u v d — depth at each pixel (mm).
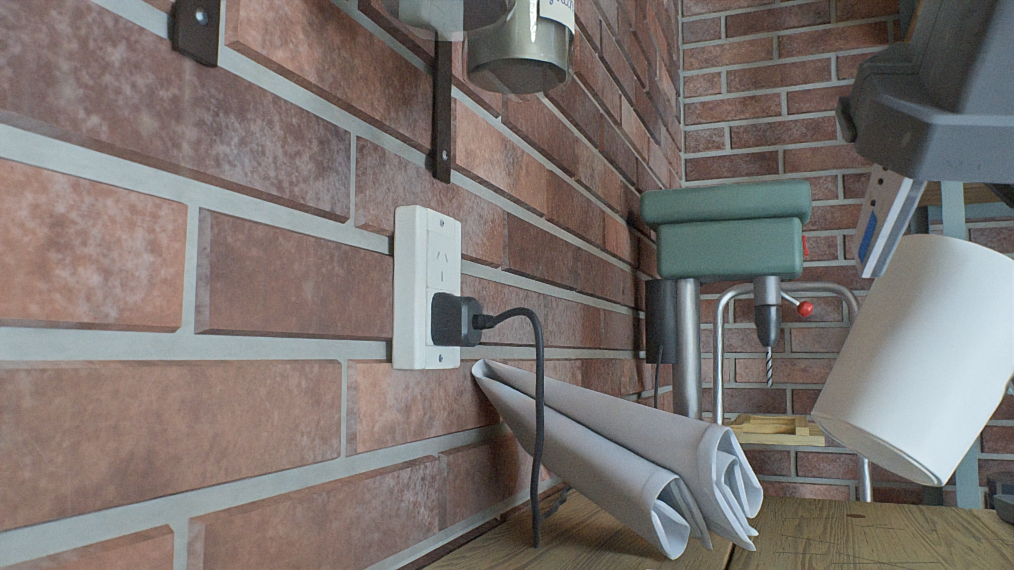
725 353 1866
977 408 334
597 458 541
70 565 284
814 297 1796
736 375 1845
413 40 557
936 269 346
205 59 350
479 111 693
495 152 708
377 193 504
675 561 555
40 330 283
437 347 536
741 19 1915
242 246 381
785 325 1820
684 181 1940
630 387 1244
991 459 1639
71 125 289
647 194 1217
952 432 332
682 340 1220
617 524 677
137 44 321
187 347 351
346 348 476
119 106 311
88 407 293
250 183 386
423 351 516
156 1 336
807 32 1853
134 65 319
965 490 1308
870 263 298
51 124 281
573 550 586
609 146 1152
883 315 356
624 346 1218
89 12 299
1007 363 335
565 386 583
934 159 245
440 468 590
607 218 1129
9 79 267
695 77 1947
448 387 599
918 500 1679
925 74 248
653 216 1210
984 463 1639
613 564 547
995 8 212
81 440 289
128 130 315
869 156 260
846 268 1776
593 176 1060
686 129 1950
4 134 272
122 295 309
